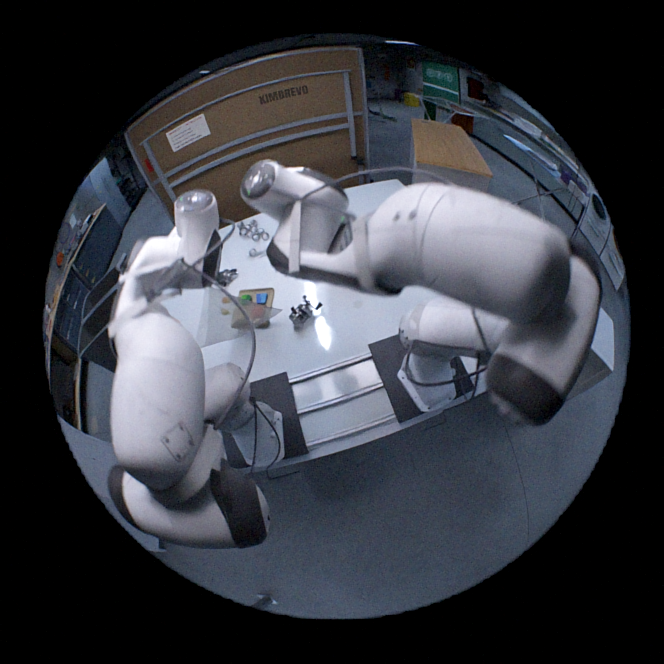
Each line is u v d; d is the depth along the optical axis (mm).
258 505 205
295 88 935
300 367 889
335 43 3147
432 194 187
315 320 974
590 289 141
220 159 1166
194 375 221
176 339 221
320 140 1327
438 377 689
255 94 895
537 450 1139
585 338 142
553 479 977
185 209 327
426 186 200
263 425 687
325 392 837
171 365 198
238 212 1630
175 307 1101
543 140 1882
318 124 1214
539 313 155
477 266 160
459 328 404
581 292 145
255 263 1162
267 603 678
